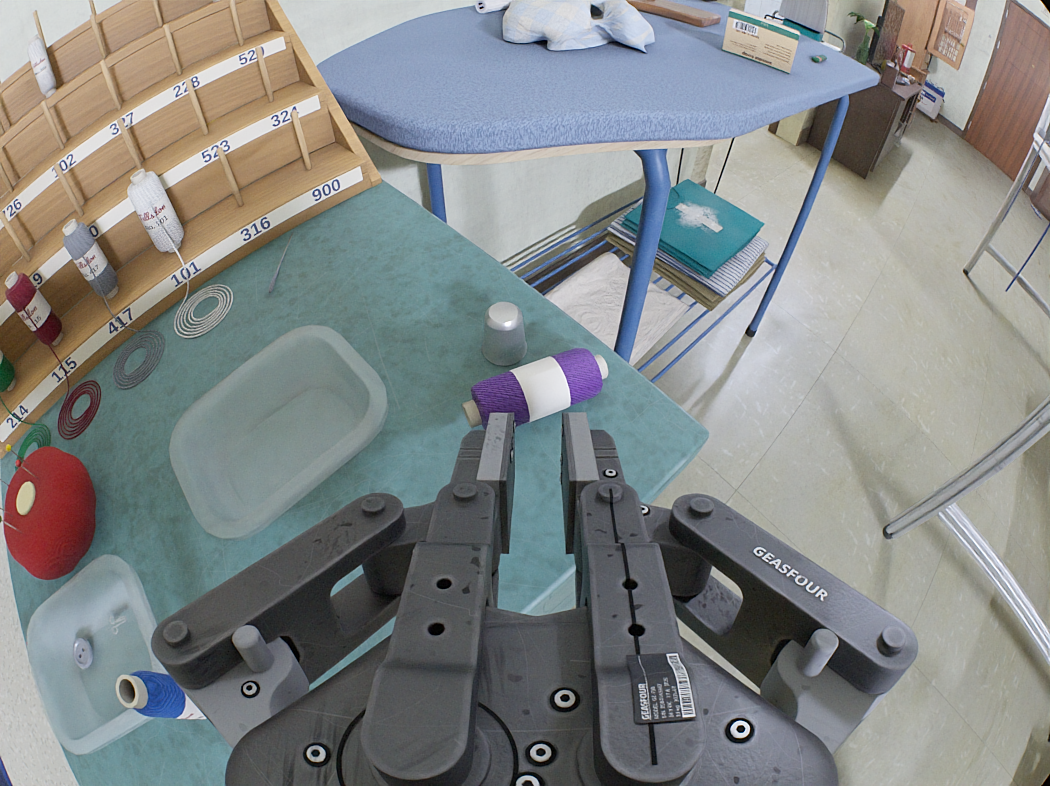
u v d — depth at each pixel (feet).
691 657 0.195
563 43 1.239
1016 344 4.133
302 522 0.522
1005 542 2.684
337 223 0.833
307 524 0.521
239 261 0.787
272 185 0.818
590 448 0.382
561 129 0.973
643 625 0.195
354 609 0.300
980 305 4.512
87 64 0.589
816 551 2.913
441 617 0.204
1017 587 1.842
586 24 1.186
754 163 5.881
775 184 5.581
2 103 0.443
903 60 5.803
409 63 1.208
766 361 3.859
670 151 4.042
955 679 2.116
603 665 0.176
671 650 0.180
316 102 0.806
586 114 0.966
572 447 0.384
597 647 0.186
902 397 3.641
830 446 3.383
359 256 0.776
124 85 0.641
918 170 6.818
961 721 1.874
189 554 0.488
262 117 0.748
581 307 3.033
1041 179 7.206
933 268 4.850
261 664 0.201
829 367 3.830
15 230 0.539
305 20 1.416
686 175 4.572
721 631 0.271
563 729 0.166
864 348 3.969
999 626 2.248
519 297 0.715
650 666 0.169
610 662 0.178
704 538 0.270
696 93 1.088
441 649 0.187
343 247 0.792
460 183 2.713
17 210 0.520
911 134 8.251
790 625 0.214
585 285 3.122
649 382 0.631
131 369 0.651
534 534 0.519
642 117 0.989
